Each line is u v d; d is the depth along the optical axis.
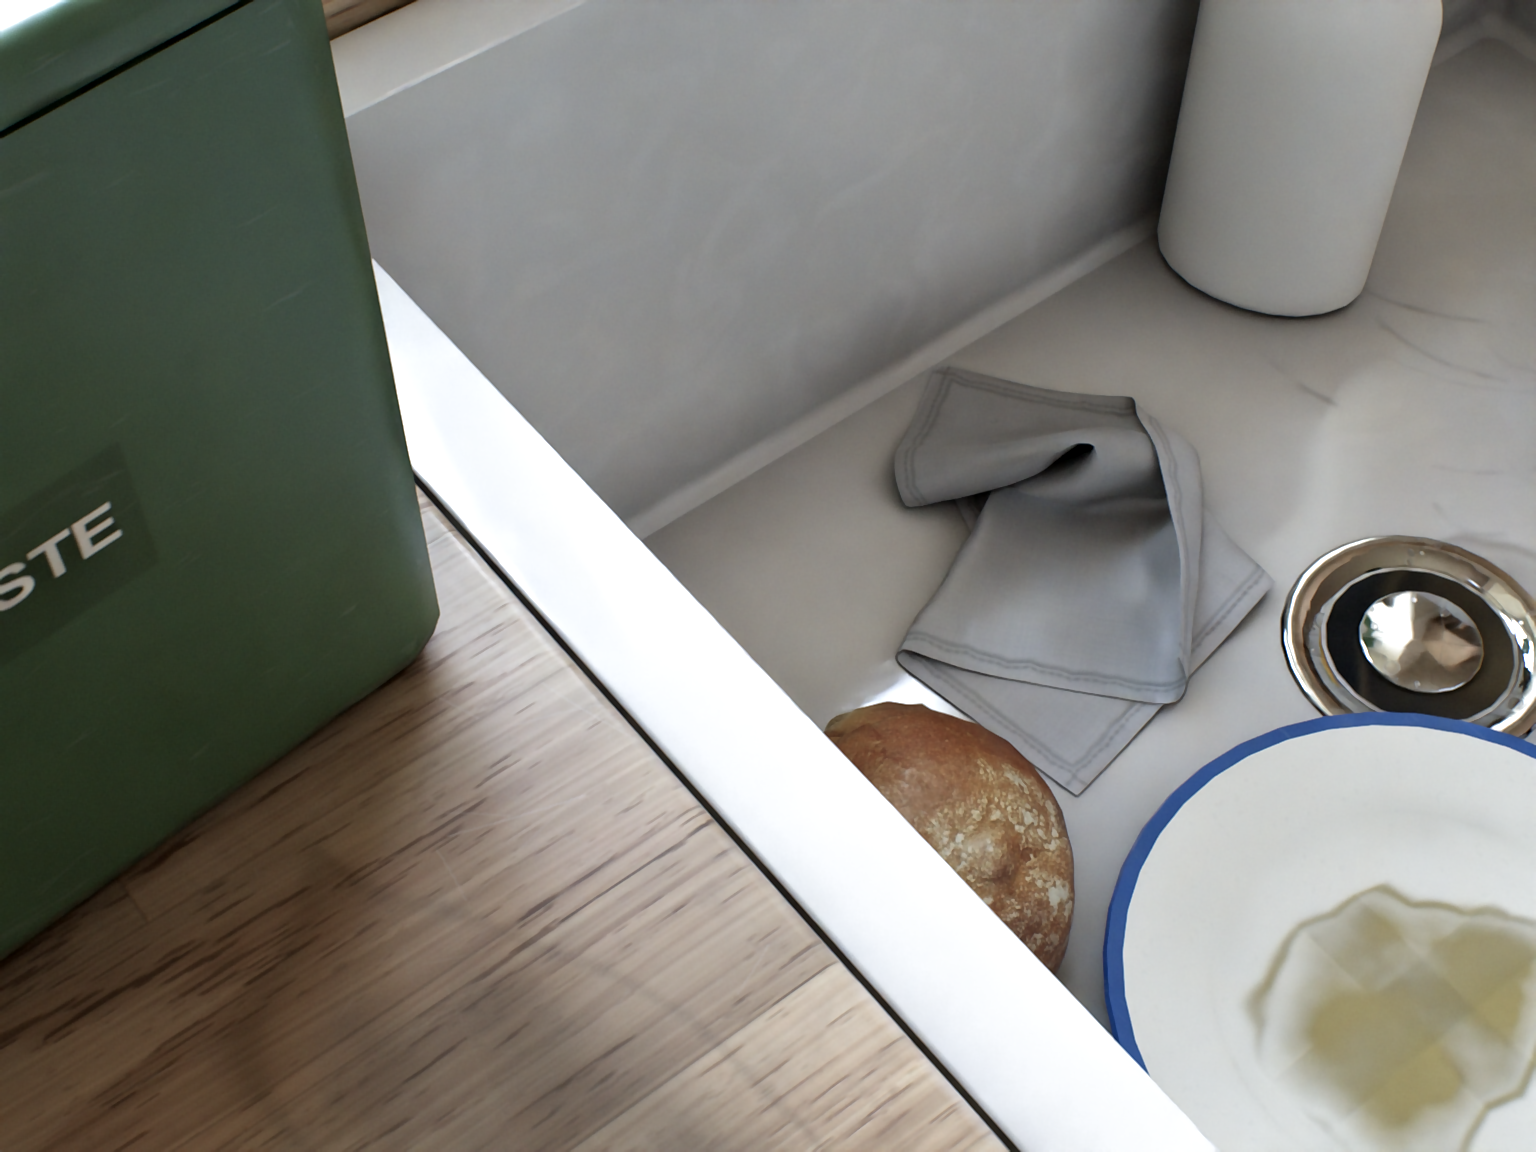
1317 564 0.751
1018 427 0.786
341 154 0.341
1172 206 0.815
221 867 0.418
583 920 0.411
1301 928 0.663
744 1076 0.393
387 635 0.423
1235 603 0.736
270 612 0.392
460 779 0.430
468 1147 0.385
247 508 0.371
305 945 0.408
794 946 0.409
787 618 0.738
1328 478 0.776
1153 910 0.654
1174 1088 0.620
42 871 0.389
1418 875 0.675
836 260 0.738
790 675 0.724
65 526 0.341
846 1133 0.387
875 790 0.441
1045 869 0.632
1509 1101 0.631
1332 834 0.680
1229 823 0.674
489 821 0.424
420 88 0.571
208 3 0.297
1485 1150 0.622
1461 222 0.854
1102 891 0.677
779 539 0.758
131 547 0.355
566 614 0.466
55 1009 0.400
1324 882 0.673
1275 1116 0.623
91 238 0.311
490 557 0.476
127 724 0.382
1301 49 0.724
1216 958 0.653
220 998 0.401
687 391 0.731
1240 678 0.725
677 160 0.654
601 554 0.476
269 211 0.333
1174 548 0.749
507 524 0.481
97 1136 0.385
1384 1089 0.632
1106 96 0.779
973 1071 0.405
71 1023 0.398
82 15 0.285
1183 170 0.797
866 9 0.665
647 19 0.608
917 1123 0.388
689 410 0.739
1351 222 0.781
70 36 0.285
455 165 0.596
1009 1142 0.399
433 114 0.579
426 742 0.435
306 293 0.350
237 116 0.317
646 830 0.423
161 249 0.321
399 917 0.412
